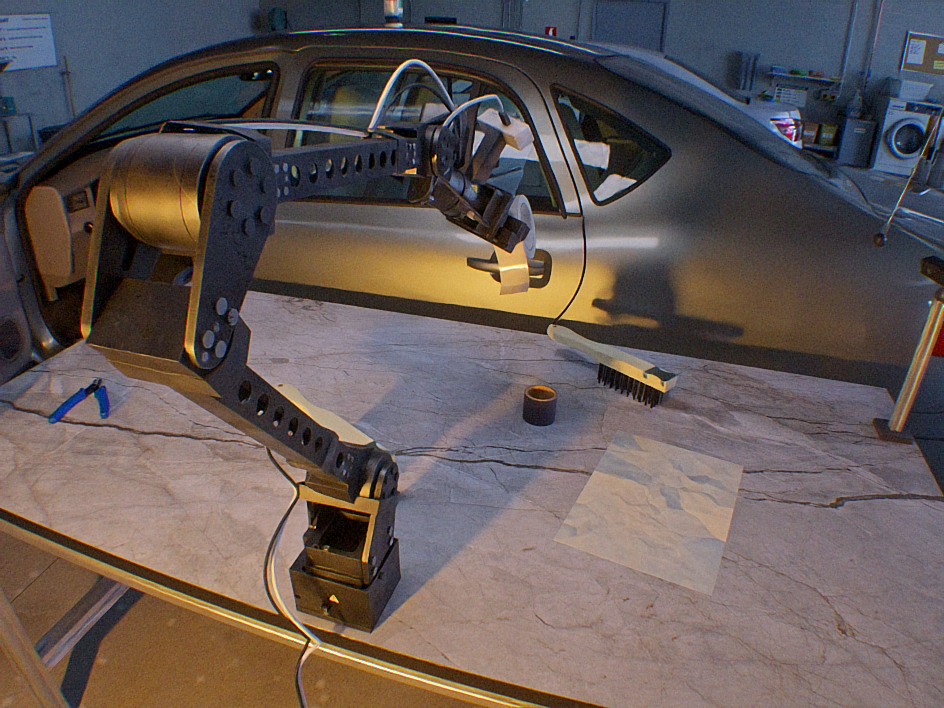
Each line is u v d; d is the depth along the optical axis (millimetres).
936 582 724
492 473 926
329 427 902
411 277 1560
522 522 832
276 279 1659
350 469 610
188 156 315
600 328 1479
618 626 680
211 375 337
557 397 1127
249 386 417
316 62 1602
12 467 877
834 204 1389
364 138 615
